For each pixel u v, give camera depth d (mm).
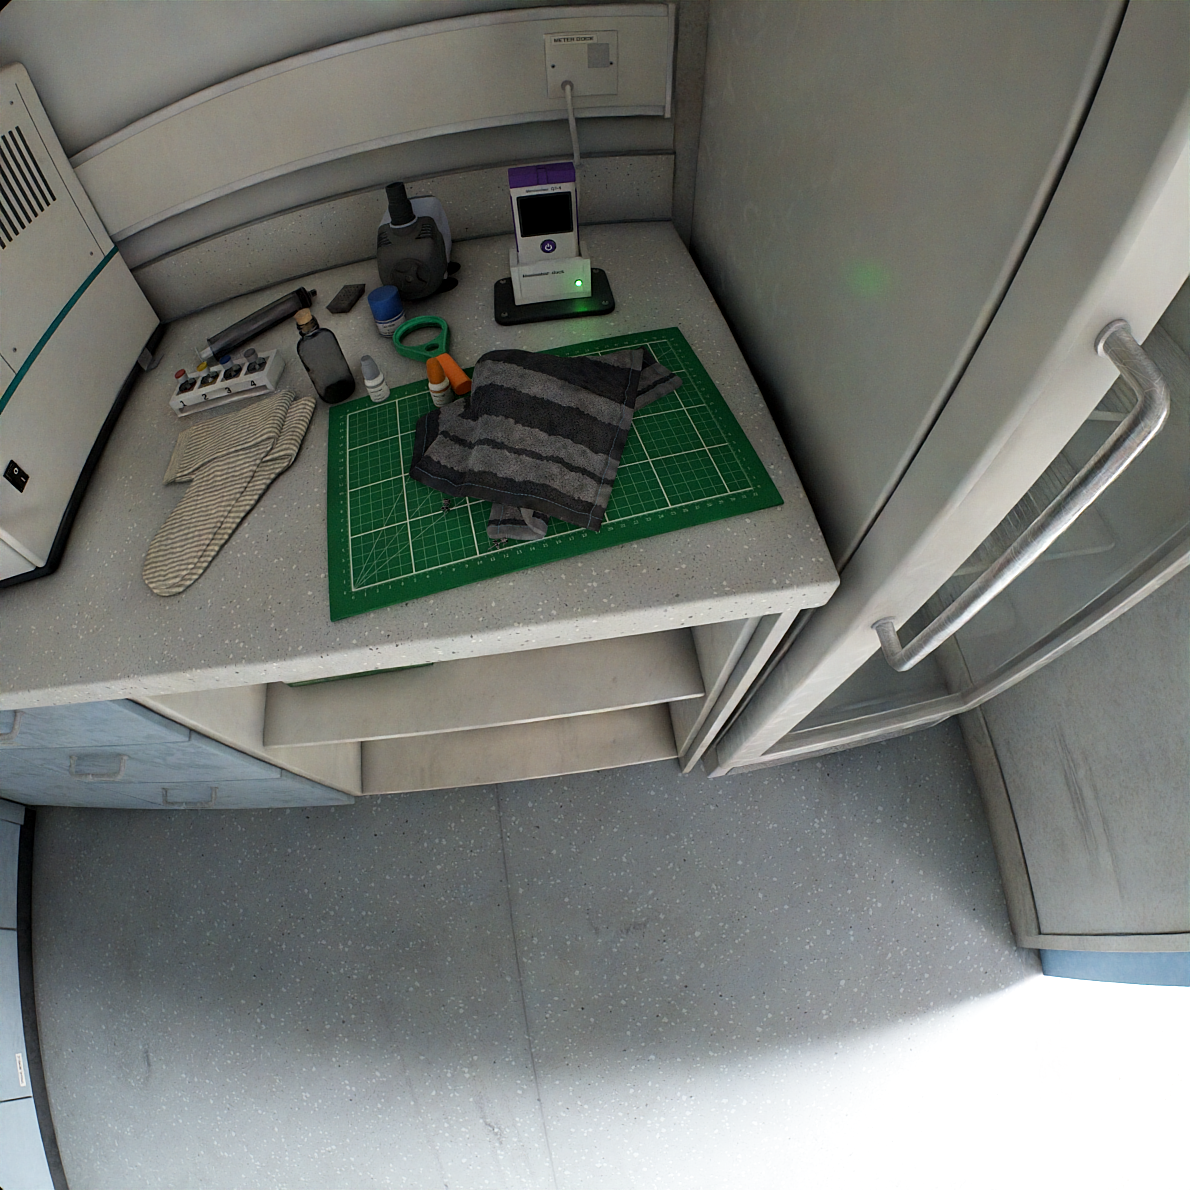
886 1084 847
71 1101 694
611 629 408
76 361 431
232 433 467
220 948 988
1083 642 816
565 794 1188
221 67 359
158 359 571
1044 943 867
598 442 440
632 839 1141
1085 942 746
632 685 783
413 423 476
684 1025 950
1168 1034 750
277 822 1143
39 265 344
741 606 407
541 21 392
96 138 359
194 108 370
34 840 1051
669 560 409
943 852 1090
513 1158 802
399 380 511
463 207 606
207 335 587
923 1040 887
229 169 453
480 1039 935
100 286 452
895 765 1194
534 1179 777
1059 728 888
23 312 336
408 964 1007
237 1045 877
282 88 391
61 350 404
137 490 463
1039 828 937
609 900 1080
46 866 1021
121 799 921
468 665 799
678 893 1084
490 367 438
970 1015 899
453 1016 957
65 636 384
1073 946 777
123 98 334
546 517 417
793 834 1134
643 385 486
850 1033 915
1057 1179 623
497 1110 857
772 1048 914
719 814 1161
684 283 582
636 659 800
